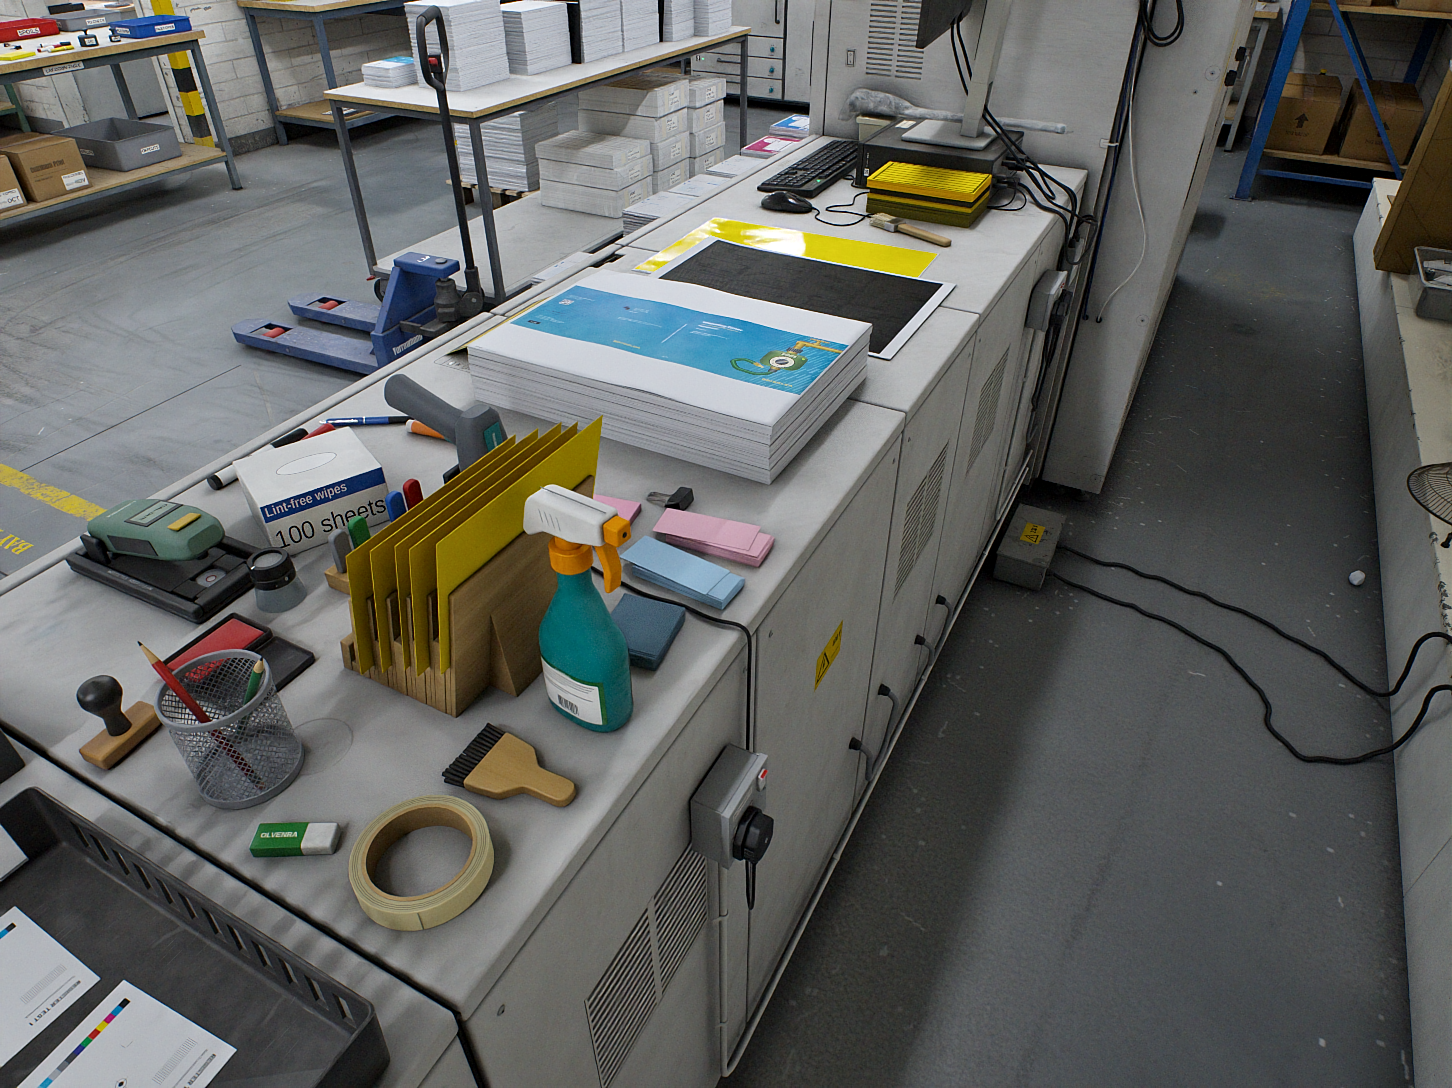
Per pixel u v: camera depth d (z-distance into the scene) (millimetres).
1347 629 2360
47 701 812
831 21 2277
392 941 634
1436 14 4533
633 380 1128
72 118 6376
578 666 740
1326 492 2867
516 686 814
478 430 977
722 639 879
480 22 3443
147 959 618
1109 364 2507
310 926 644
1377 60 6034
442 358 1362
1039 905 1741
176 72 5585
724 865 917
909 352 1380
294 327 3667
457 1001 602
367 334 3789
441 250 4014
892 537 1381
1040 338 2262
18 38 4717
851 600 1260
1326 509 2792
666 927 952
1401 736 2016
